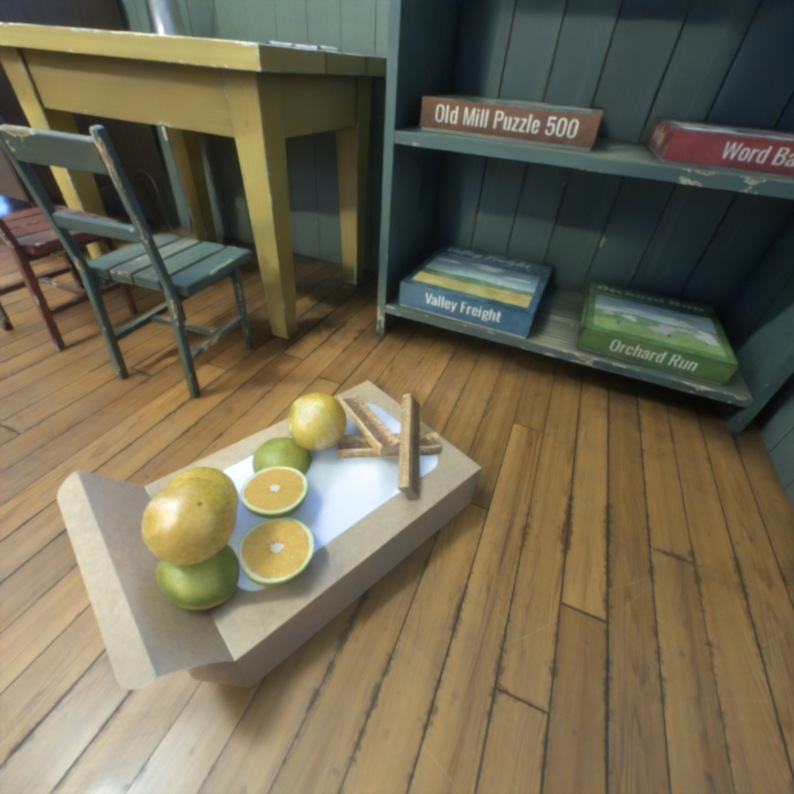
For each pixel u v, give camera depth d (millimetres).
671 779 382
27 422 676
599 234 955
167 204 1436
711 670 456
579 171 900
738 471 700
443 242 1112
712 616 503
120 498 441
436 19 731
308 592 412
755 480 686
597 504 625
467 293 860
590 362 811
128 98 728
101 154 487
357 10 902
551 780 375
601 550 564
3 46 760
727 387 758
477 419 759
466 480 544
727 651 473
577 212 946
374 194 1125
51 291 1028
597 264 993
